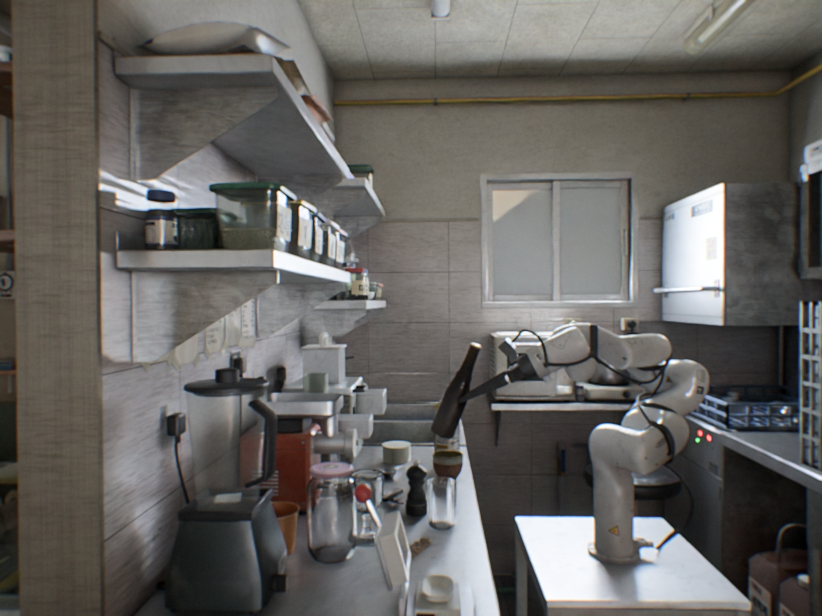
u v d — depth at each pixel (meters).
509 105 2.845
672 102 2.810
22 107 0.847
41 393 0.851
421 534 1.262
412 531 1.278
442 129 2.861
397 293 2.880
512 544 2.870
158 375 1.044
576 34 2.390
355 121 2.879
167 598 0.943
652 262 2.824
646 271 2.825
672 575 1.319
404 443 1.861
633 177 2.821
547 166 2.840
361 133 2.879
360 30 2.344
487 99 2.804
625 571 1.339
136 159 0.962
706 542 2.372
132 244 0.949
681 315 2.593
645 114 2.817
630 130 2.821
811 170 2.117
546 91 2.836
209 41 0.947
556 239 2.882
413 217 2.872
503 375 1.333
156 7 1.044
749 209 2.210
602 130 2.827
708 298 2.335
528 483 2.863
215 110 0.955
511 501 2.868
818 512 1.655
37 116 0.847
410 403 2.860
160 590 1.023
